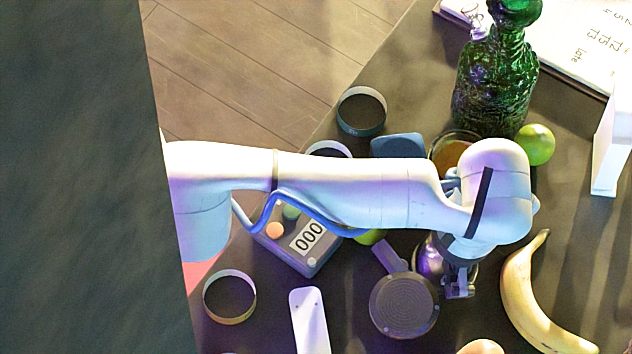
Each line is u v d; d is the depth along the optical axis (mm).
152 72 3049
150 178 890
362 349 1807
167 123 2995
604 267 1859
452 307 1833
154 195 913
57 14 669
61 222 804
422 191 1452
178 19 3109
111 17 721
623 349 1809
